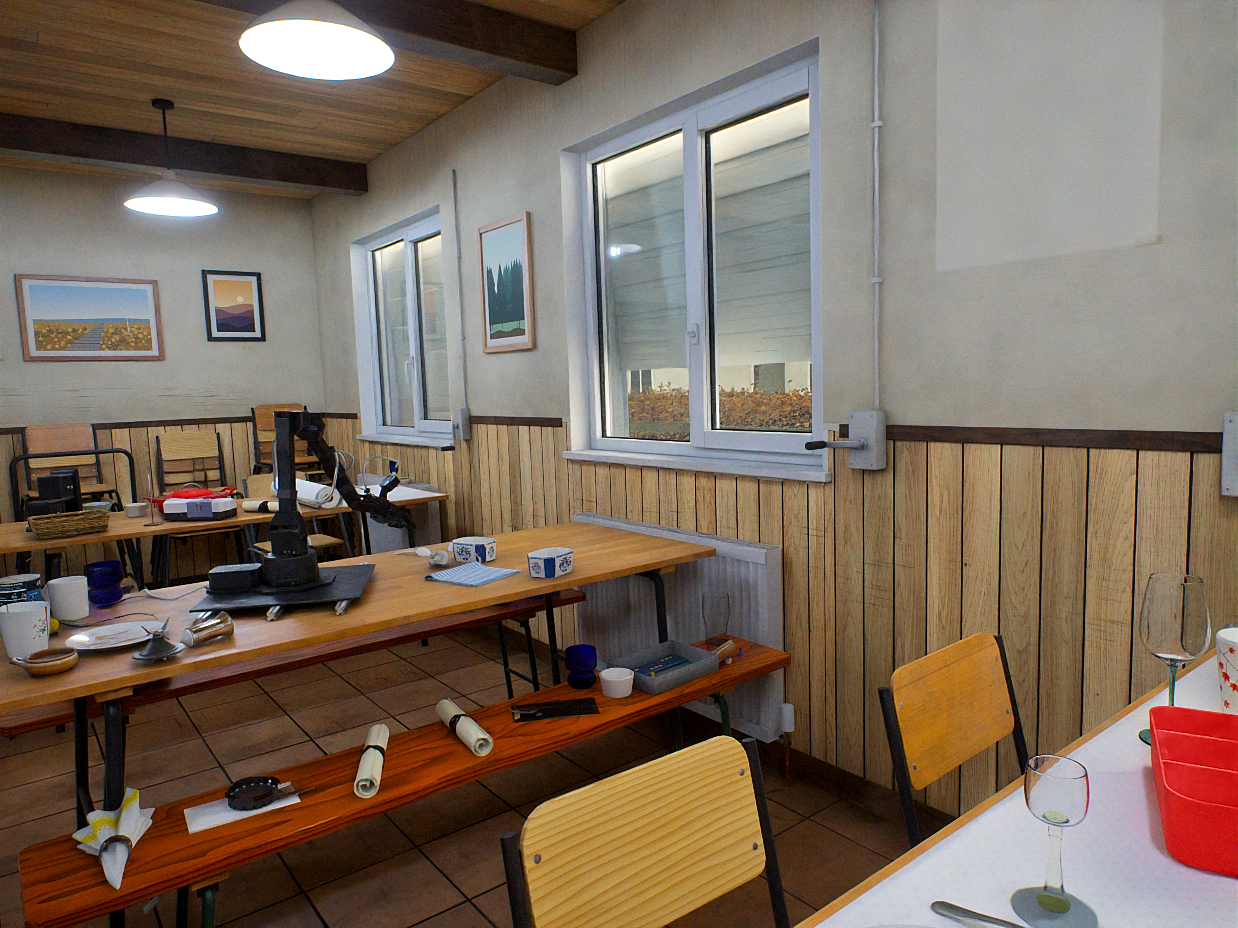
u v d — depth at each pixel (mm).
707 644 2390
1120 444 1741
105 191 4927
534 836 841
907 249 2101
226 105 3772
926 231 2055
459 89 3669
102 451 4311
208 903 1425
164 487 5039
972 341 1985
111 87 3509
